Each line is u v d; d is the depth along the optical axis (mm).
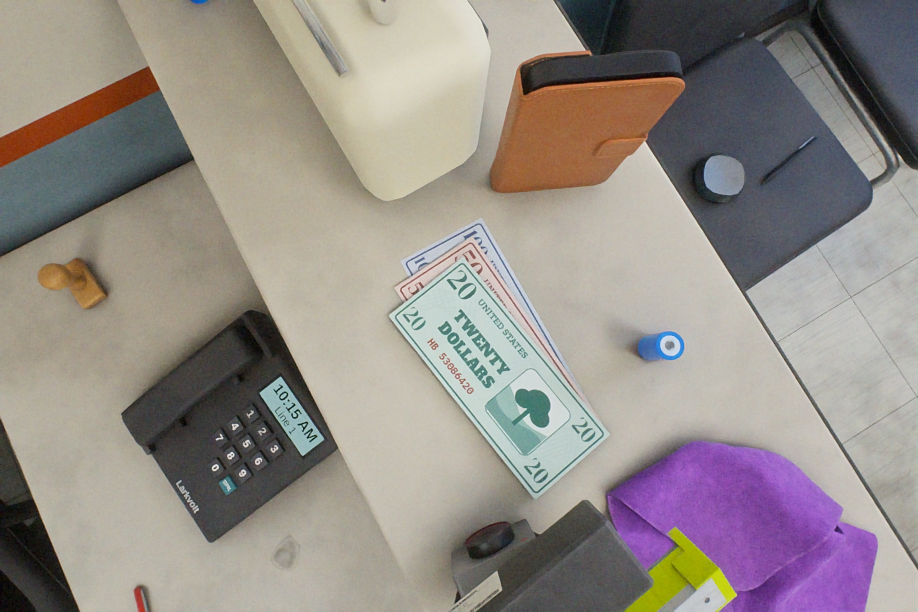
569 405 369
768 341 382
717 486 351
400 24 249
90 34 483
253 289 694
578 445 364
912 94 1072
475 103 296
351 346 377
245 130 403
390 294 384
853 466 371
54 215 692
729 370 379
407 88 250
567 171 362
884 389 1439
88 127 584
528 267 389
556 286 387
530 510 361
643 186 400
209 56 413
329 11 250
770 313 1469
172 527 644
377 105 249
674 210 398
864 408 1430
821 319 1468
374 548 644
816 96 1580
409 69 248
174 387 595
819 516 331
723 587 252
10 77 481
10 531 933
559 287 387
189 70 410
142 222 707
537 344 377
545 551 200
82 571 634
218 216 710
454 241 391
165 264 698
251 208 393
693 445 356
